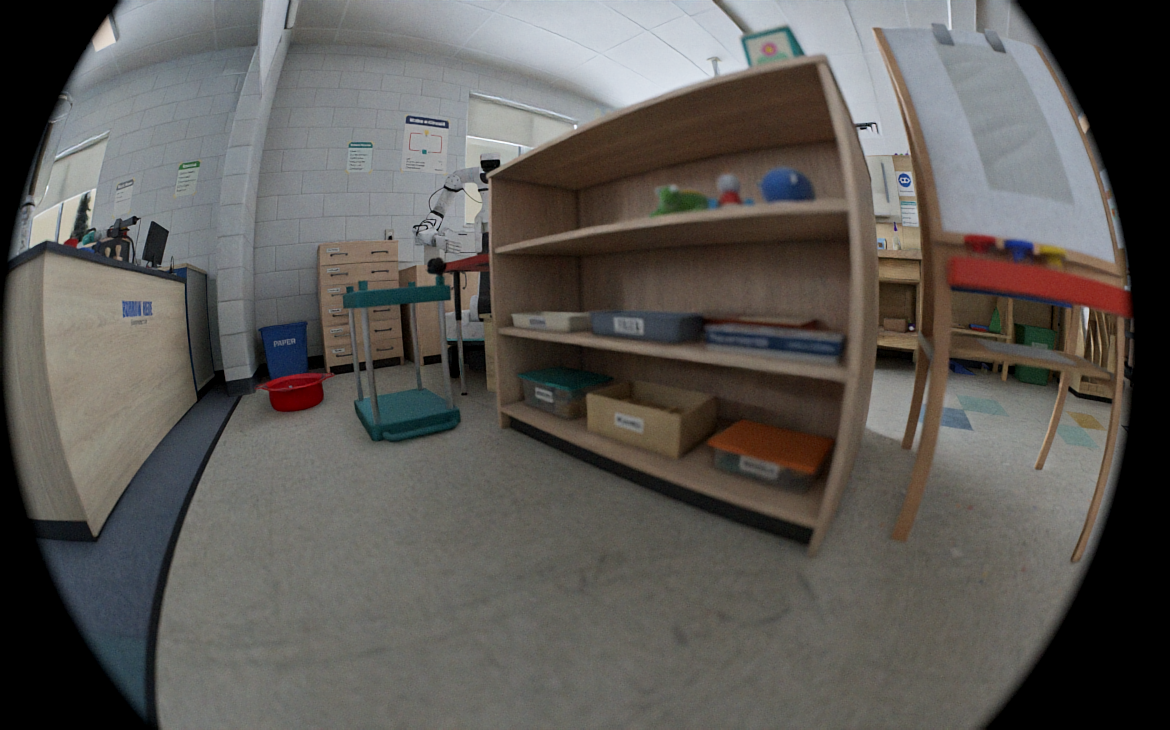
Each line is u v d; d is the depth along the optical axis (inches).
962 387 47.67
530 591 21.08
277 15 35.92
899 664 7.92
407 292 47.41
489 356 70.42
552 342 56.17
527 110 138.24
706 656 14.26
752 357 24.40
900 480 26.09
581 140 35.02
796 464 23.74
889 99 95.47
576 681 13.62
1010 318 41.42
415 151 109.39
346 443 44.68
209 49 45.45
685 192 30.16
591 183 52.14
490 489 35.13
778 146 31.68
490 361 70.38
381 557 23.14
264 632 12.17
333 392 70.92
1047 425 18.82
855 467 31.34
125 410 21.28
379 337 94.36
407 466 39.39
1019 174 9.15
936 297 18.14
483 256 51.26
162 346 37.27
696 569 22.05
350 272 86.92
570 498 33.40
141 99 32.20
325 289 82.86
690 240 38.17
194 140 56.05
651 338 33.11
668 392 41.79
